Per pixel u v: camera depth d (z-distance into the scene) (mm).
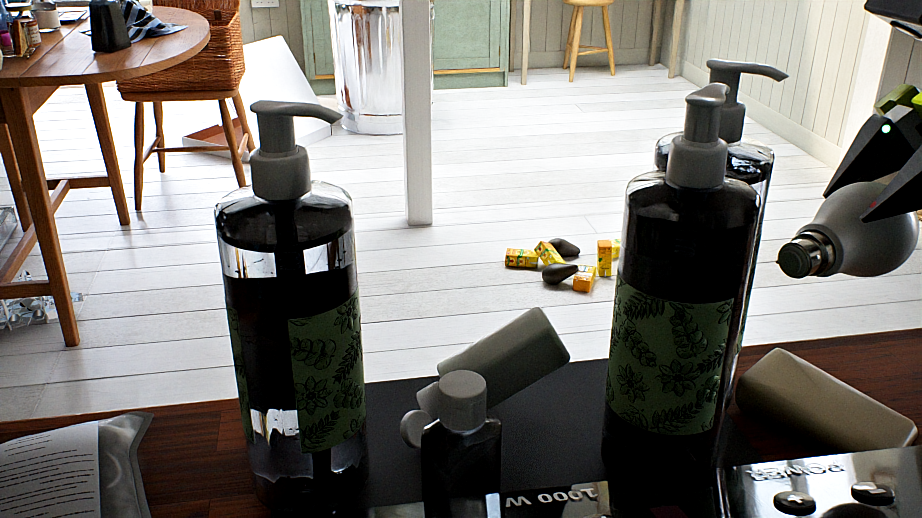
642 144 3784
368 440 507
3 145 2757
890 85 3055
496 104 4351
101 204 3145
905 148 533
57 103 4344
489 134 3906
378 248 2813
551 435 512
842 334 2331
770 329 2354
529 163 3557
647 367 430
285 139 380
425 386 557
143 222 2998
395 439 508
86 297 2506
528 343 495
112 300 2490
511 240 2872
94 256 2752
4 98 1985
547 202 3175
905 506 384
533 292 2542
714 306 408
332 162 3561
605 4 4593
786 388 525
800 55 3687
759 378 531
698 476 427
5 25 2238
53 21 2333
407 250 2799
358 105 3831
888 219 495
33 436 476
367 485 472
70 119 4097
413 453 497
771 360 549
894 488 402
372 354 2233
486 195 3235
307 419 419
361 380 440
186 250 2795
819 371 544
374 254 2772
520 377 510
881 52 3012
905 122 528
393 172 3457
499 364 498
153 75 2896
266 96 3624
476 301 2492
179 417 534
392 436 511
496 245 2836
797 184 3349
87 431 480
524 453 497
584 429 517
